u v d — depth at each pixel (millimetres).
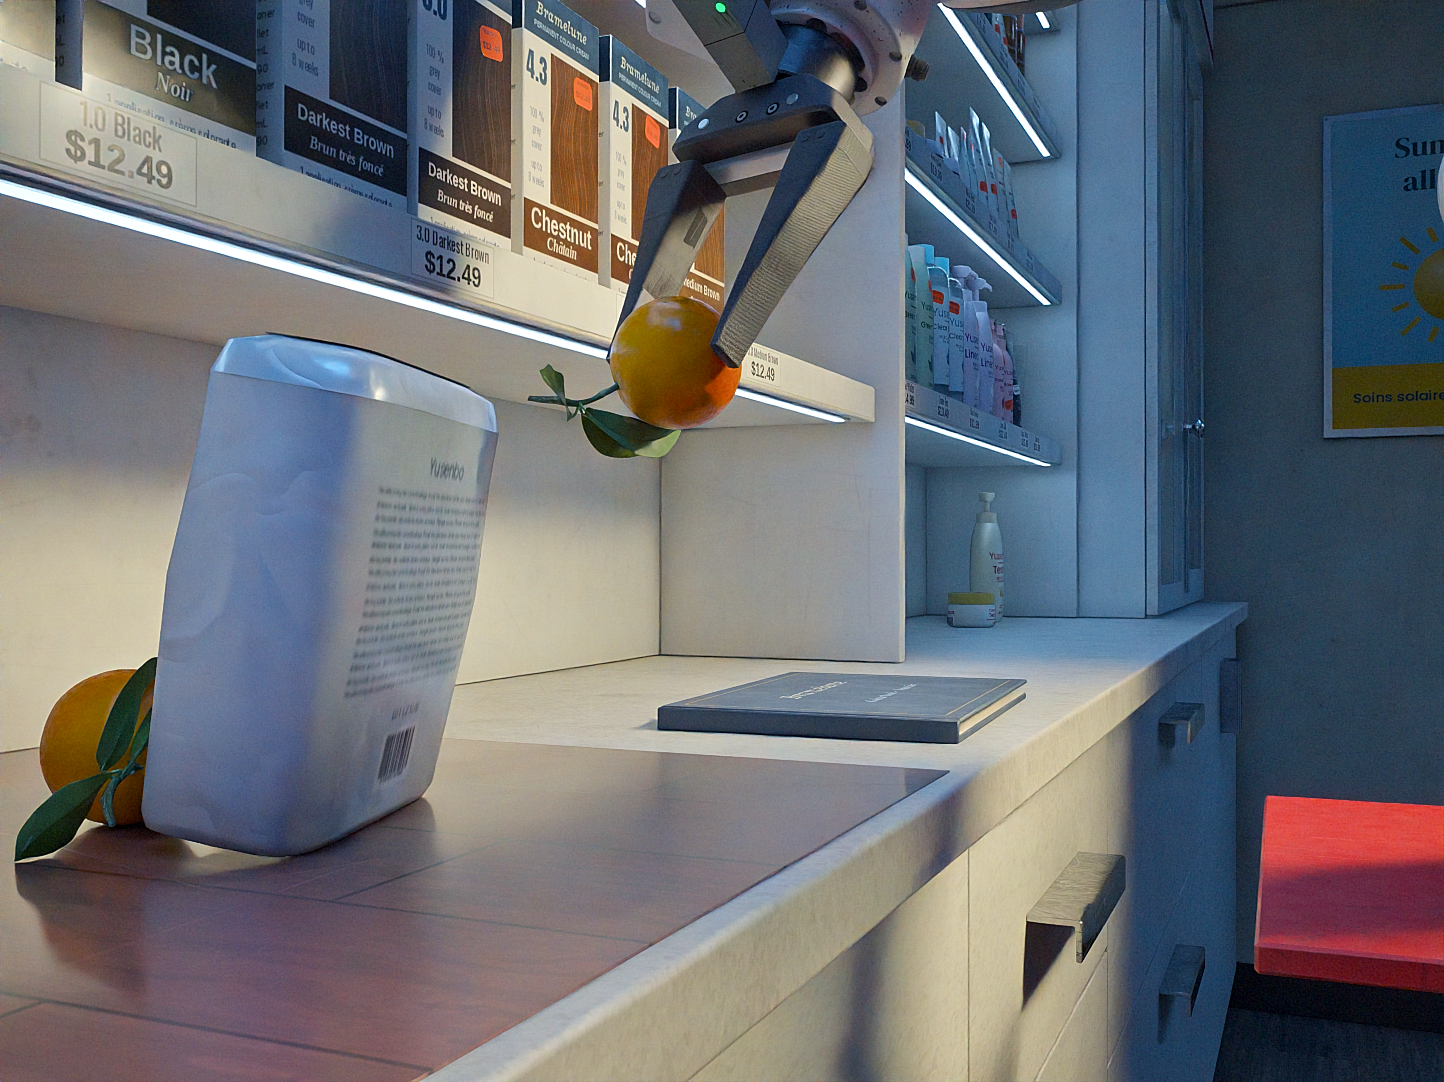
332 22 604
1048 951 921
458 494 516
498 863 436
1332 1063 2638
